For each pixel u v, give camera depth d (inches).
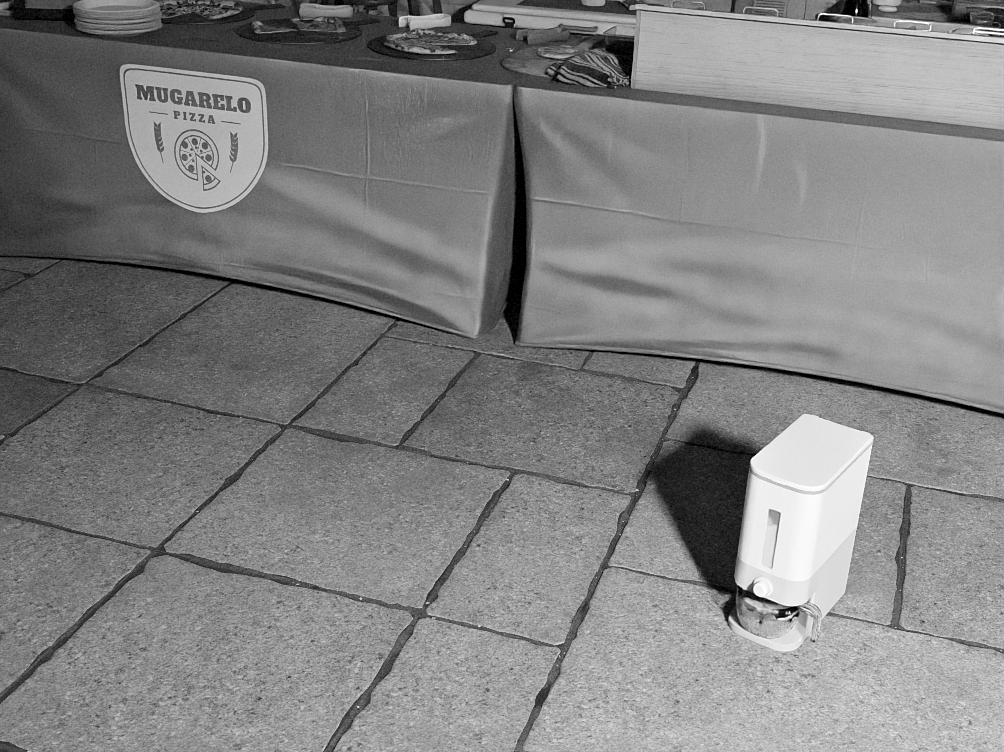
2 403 127.93
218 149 148.73
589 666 94.07
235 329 146.24
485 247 143.43
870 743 87.65
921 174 124.29
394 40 150.05
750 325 134.86
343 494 114.61
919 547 110.13
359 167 143.85
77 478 115.46
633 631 98.03
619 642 96.75
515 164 142.91
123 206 155.32
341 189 145.58
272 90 143.27
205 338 143.74
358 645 95.28
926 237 126.71
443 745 85.99
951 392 129.75
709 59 130.80
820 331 132.70
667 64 132.39
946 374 129.57
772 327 134.05
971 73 123.32
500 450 122.89
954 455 125.19
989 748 87.61
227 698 89.50
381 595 101.02
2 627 95.73
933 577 106.10
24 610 97.69
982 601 103.26
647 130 131.26
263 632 96.31
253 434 123.98
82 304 151.16
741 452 124.48
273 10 167.57
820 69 127.68
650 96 131.78
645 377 138.63
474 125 137.39
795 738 87.85
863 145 124.82
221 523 109.62
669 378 138.62
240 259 151.22
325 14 163.57
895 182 125.46
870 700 91.70
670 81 133.00
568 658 94.82
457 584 102.75
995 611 102.09
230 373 135.93
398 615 98.76
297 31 154.17
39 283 156.48
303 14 163.55
